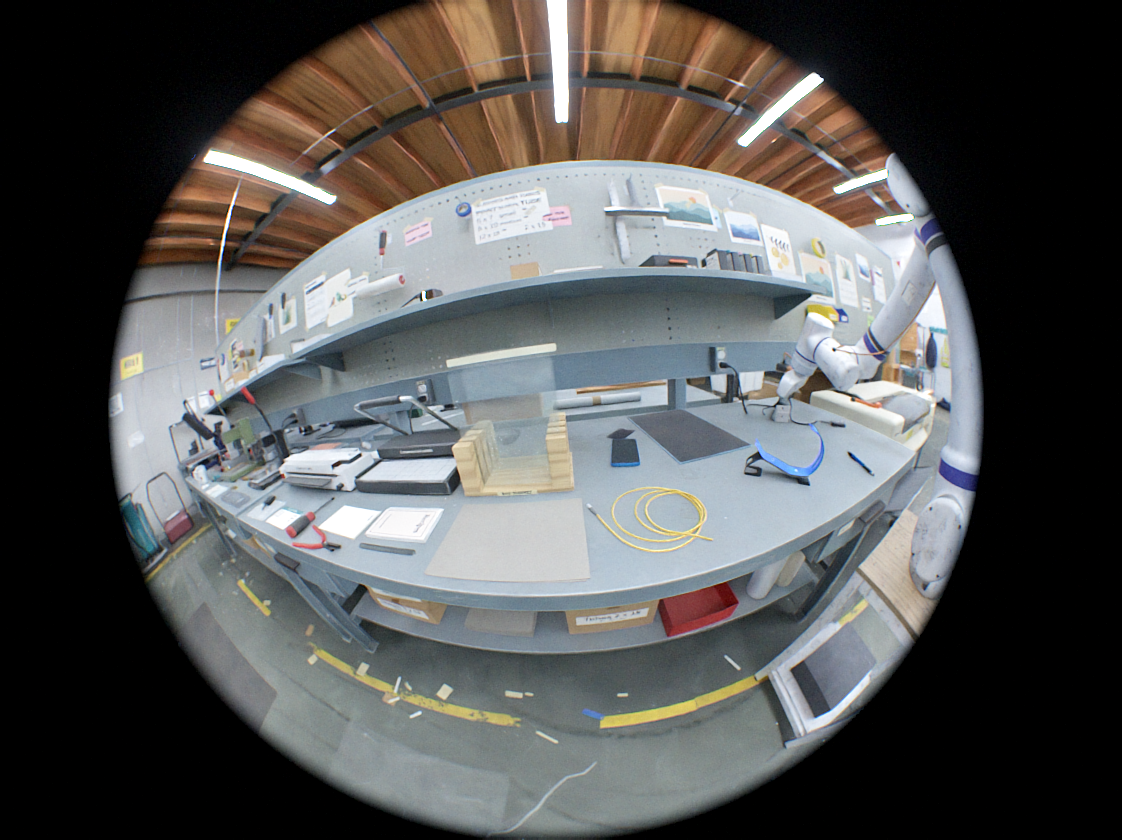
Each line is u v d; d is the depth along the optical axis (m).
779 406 0.637
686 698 0.426
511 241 0.815
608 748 0.300
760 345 0.846
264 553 0.885
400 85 0.775
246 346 0.992
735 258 0.595
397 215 0.782
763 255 0.727
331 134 0.975
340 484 0.565
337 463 0.631
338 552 0.349
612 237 0.788
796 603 0.585
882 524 0.555
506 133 2.196
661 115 1.630
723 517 0.350
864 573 0.171
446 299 0.627
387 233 0.807
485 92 1.174
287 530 0.350
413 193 3.170
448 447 0.666
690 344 0.878
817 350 0.448
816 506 0.277
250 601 0.601
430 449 0.672
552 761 0.268
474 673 0.667
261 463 0.841
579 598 0.279
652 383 1.433
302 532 0.390
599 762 0.244
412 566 0.338
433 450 0.672
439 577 0.318
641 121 1.881
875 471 0.250
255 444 0.797
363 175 2.161
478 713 0.475
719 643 0.610
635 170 0.684
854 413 0.529
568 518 0.435
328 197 1.857
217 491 0.512
